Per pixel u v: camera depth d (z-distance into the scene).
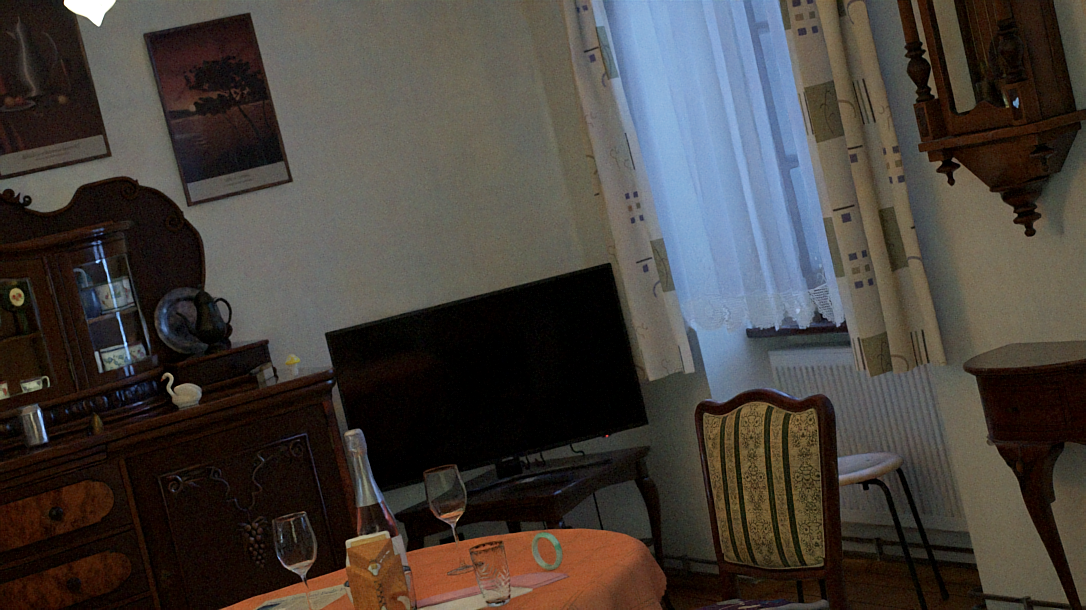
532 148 7.538
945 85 5.458
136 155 6.945
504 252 7.479
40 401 6.398
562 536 4.559
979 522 6.003
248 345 6.754
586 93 6.884
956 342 5.894
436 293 7.366
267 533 6.412
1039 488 5.325
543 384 6.938
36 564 6.076
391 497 7.274
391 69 7.324
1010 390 5.338
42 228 6.777
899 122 5.878
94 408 6.474
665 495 7.490
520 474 6.967
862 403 6.686
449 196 7.398
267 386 6.406
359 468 4.376
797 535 4.820
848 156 5.855
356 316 7.242
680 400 7.246
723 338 7.091
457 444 6.916
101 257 6.532
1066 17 5.236
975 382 5.866
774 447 4.853
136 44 6.957
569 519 7.551
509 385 6.925
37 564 6.077
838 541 4.759
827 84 5.827
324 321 7.194
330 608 4.401
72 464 6.128
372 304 7.267
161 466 6.293
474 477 7.223
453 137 7.412
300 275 7.163
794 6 5.798
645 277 6.948
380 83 7.305
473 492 6.920
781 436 4.836
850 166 5.856
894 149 5.737
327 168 7.214
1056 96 5.252
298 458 6.462
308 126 7.191
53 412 6.411
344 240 7.232
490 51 7.482
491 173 7.468
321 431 6.503
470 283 7.421
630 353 6.965
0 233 6.723
